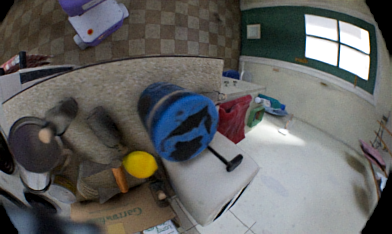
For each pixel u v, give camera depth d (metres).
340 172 0.280
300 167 0.479
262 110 0.851
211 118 0.160
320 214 0.162
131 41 0.815
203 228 0.292
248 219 0.300
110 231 0.138
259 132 0.877
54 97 0.108
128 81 0.183
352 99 0.372
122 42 0.776
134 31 0.788
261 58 1.330
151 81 0.207
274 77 1.251
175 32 0.988
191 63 0.238
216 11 1.095
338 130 0.572
